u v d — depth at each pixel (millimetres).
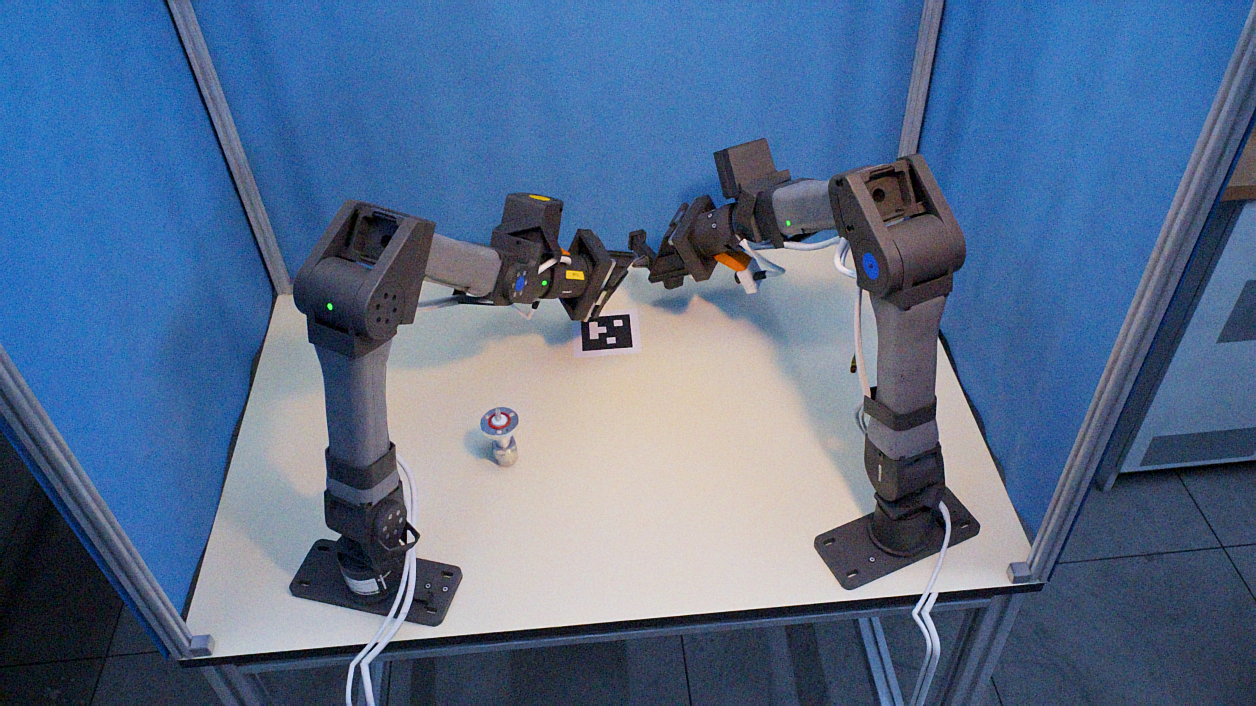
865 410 1069
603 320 1463
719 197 1502
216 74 1295
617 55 1327
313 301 929
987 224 1221
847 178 940
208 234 1294
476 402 1352
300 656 1101
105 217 1028
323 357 961
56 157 939
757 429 1299
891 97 1404
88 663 2068
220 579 1161
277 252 1491
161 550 1092
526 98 1365
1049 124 1035
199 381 1233
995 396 1241
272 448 1305
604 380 1374
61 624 2138
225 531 1211
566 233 1526
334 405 989
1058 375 1049
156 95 1166
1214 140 722
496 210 1489
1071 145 992
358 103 1348
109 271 1020
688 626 1144
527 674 2014
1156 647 2007
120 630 2122
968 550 1152
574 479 1249
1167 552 2169
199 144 1278
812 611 1121
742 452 1271
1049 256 1053
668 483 1239
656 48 1326
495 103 1364
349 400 975
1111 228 918
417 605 1114
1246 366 2002
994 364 1241
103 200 1027
